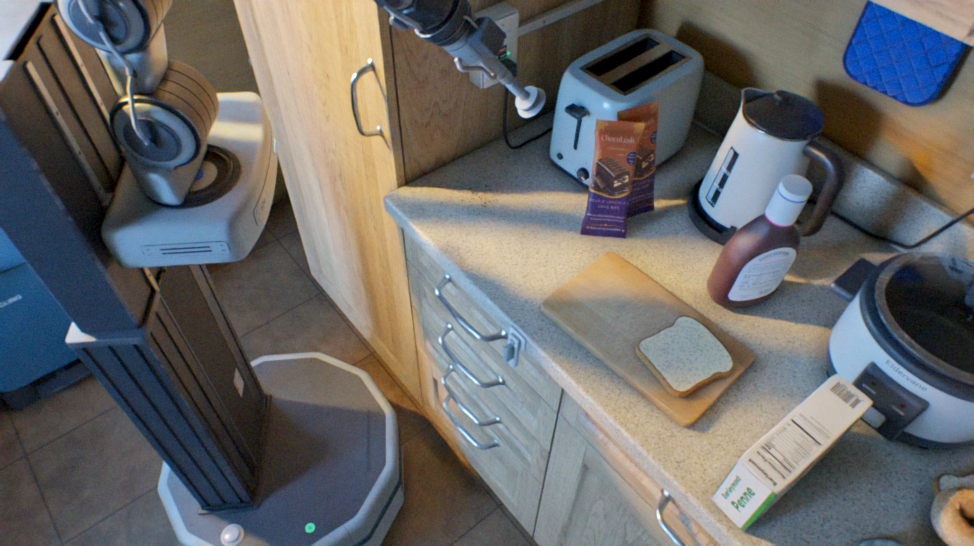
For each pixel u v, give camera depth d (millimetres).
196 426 1209
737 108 1255
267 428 1616
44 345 1828
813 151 981
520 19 1145
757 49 1187
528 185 1217
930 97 978
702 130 1330
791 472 746
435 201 1185
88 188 872
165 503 1503
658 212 1179
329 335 2101
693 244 1131
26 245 850
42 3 813
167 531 1705
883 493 858
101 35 718
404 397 1966
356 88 1051
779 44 1150
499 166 1248
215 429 1281
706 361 947
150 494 1766
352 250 1630
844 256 1121
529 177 1231
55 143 802
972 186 1015
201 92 855
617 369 954
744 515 801
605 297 1034
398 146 1147
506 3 1087
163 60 817
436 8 735
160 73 815
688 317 996
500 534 1718
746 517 799
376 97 1092
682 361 946
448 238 1128
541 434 1237
